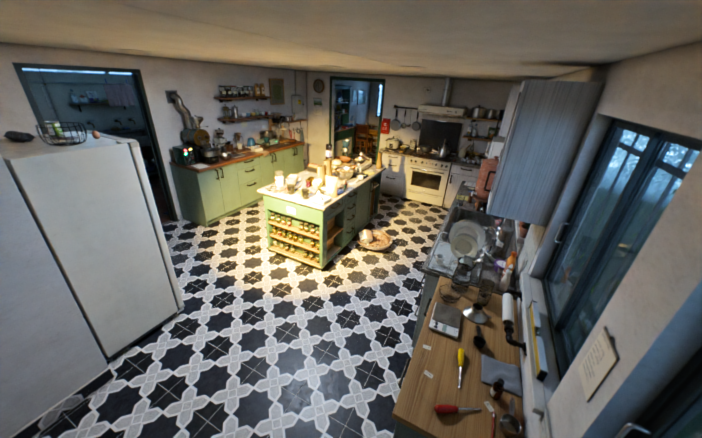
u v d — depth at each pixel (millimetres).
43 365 1663
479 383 1232
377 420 1887
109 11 735
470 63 1663
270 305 2775
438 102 5107
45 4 695
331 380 2120
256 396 1985
